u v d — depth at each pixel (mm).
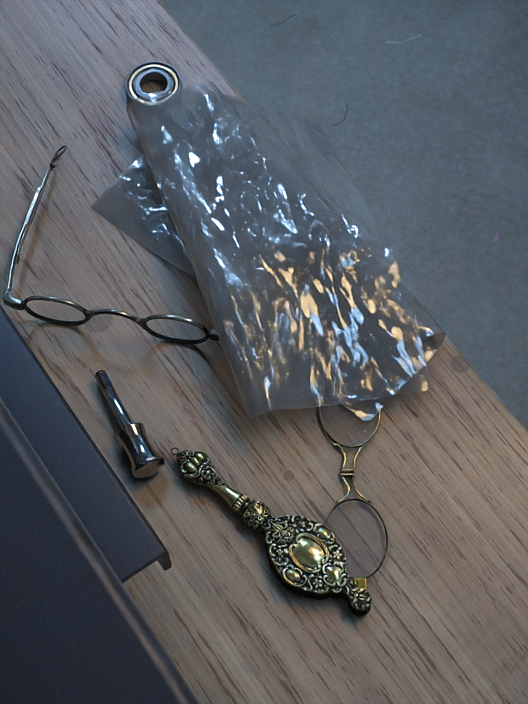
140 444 553
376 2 1647
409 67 1597
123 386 581
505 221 1490
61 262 612
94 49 672
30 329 595
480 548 545
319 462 563
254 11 1641
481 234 1482
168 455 565
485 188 1512
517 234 1482
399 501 555
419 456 564
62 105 655
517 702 514
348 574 540
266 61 1603
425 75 1591
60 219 623
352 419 573
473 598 534
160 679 319
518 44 1614
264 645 526
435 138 1546
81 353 589
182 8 1644
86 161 639
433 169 1525
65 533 337
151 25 680
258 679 519
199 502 555
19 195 630
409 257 1468
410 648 525
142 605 534
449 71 1594
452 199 1505
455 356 587
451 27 1627
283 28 1628
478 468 562
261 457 564
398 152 1537
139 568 479
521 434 569
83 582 331
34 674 320
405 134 1549
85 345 591
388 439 568
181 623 530
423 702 515
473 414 574
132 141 645
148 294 603
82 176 635
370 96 1576
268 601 534
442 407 575
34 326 596
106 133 647
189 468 552
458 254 1470
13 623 326
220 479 552
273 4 1646
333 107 1569
